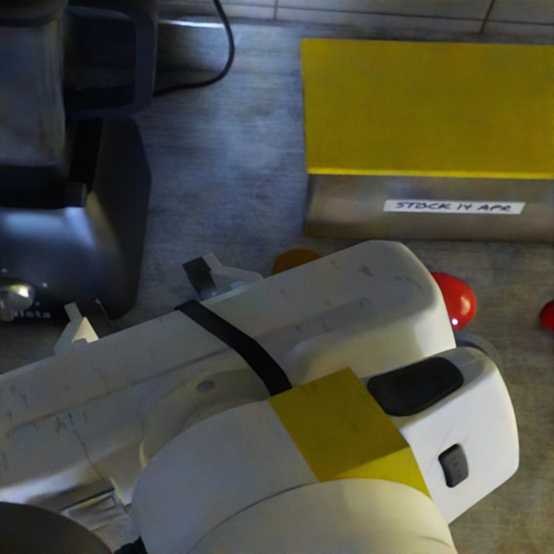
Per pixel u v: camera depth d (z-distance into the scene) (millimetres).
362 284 433
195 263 488
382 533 310
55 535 244
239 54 1132
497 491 933
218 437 344
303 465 328
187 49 1127
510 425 377
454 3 1073
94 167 883
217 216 1066
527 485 938
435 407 349
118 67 1160
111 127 924
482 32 1112
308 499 316
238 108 1140
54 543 240
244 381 398
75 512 382
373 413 338
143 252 1039
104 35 1110
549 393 986
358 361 399
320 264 450
